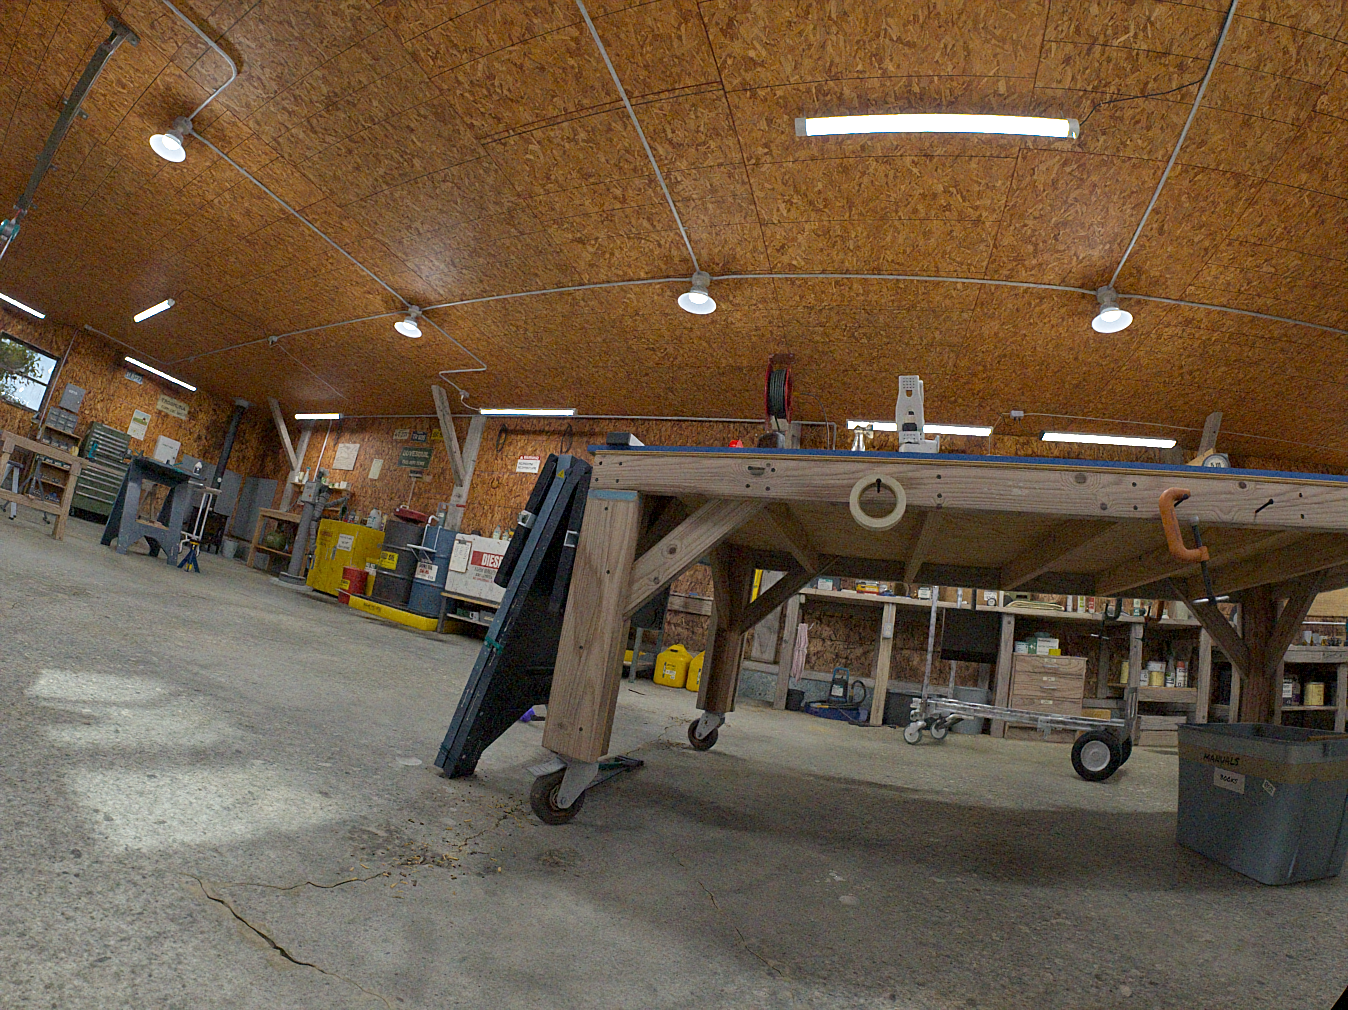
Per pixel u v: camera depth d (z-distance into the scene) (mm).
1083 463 865
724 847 1149
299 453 7638
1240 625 1359
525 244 3033
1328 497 578
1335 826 563
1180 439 3362
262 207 2805
